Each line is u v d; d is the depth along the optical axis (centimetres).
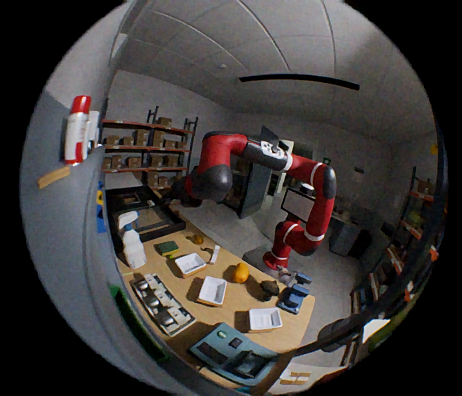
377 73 34.3
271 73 133.5
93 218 8.1
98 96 52.1
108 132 147.0
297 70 109.8
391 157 142.1
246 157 42.7
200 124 308.6
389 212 125.9
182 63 130.3
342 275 141.4
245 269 50.7
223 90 229.4
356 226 174.6
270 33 60.1
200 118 301.0
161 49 86.9
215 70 152.5
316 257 193.3
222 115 353.9
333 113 179.4
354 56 38.4
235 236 227.4
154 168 211.7
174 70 149.7
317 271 157.8
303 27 38.3
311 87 134.6
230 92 235.0
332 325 51.5
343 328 11.8
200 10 32.9
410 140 62.5
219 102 310.3
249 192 277.7
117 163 154.4
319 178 41.8
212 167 31.3
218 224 254.0
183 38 73.4
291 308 34.7
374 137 161.8
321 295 110.6
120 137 170.5
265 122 335.4
